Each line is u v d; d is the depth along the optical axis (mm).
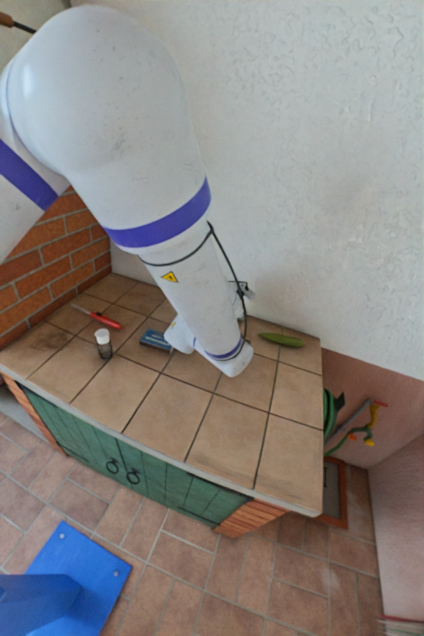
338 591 859
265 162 688
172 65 143
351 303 833
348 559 960
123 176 169
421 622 619
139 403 617
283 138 634
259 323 975
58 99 122
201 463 515
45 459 1162
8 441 1190
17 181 209
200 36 549
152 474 771
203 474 515
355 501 1186
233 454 541
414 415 995
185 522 1044
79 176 170
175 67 148
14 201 218
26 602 437
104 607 743
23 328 736
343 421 1174
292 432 604
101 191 180
